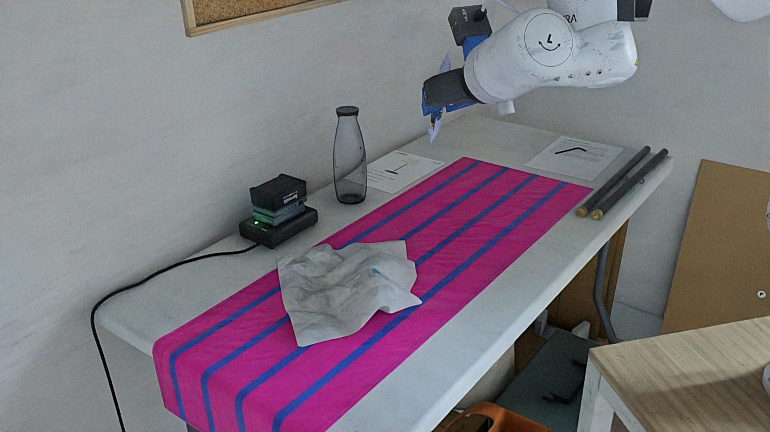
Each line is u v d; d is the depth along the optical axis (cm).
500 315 107.0
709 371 90.0
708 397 85.7
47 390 112.8
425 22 172.7
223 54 123.6
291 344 101.3
